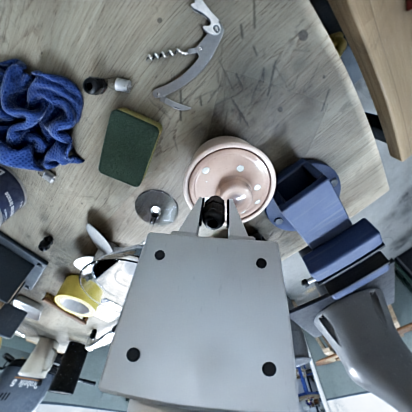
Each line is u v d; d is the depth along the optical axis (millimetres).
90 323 603
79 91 219
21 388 1009
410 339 1580
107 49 204
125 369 68
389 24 186
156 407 58
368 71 229
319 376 1947
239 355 74
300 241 388
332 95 237
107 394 1753
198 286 97
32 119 208
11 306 355
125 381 65
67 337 709
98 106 241
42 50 196
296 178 267
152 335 80
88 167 288
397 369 318
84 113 244
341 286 275
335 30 438
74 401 1515
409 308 1728
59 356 1302
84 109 241
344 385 1716
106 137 234
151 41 203
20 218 342
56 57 202
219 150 203
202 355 74
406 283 1850
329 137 270
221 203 177
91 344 634
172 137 268
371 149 279
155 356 73
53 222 348
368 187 320
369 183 315
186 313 87
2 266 346
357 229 233
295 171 261
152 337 79
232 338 79
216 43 200
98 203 326
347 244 232
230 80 230
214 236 373
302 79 227
